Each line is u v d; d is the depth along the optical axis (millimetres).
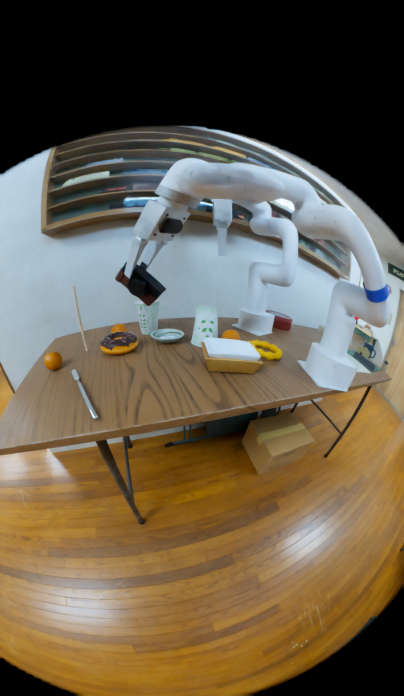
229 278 631
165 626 413
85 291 567
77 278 518
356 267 464
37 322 586
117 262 515
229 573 600
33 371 431
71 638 282
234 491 921
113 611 463
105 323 685
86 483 977
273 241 480
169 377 361
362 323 1615
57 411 299
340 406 1404
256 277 460
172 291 647
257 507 836
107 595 527
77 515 829
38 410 303
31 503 845
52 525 767
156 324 543
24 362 684
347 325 236
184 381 349
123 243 462
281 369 392
